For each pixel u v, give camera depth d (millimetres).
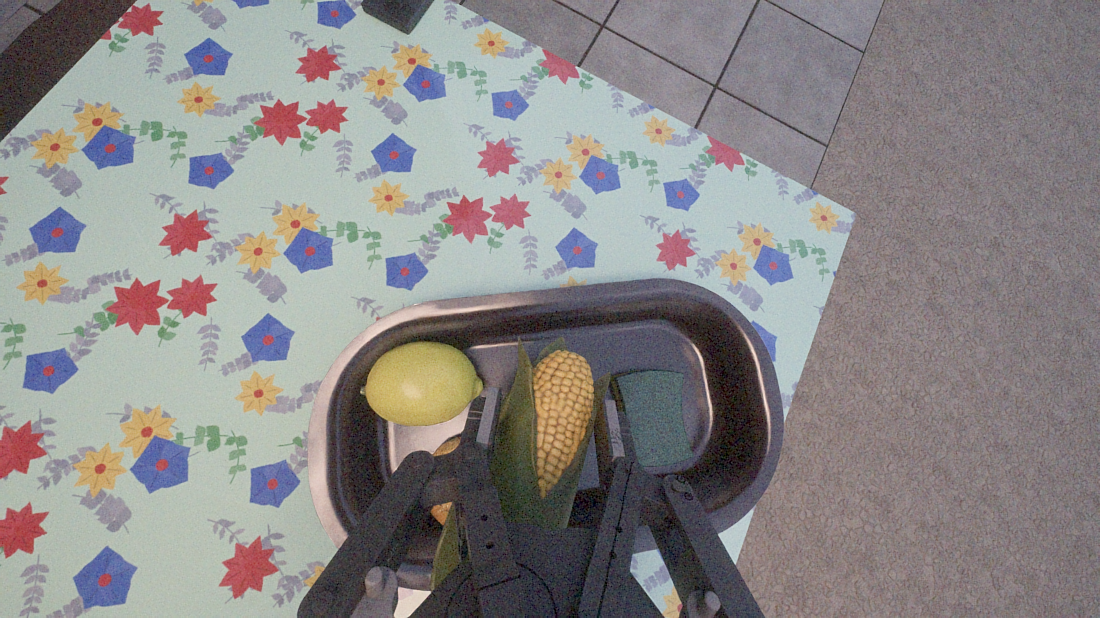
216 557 340
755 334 358
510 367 394
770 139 1341
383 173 420
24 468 336
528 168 440
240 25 434
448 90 447
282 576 342
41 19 1132
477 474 147
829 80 1416
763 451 342
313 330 383
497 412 177
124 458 346
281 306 384
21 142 385
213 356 369
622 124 463
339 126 424
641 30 1366
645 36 1364
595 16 1356
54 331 358
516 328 391
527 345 399
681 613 128
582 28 1341
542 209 432
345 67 438
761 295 442
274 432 362
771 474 336
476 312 335
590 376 214
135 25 420
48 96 396
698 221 451
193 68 419
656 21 1381
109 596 326
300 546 348
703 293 360
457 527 148
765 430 346
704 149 469
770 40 1421
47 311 360
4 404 343
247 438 359
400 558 135
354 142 423
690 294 360
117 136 397
